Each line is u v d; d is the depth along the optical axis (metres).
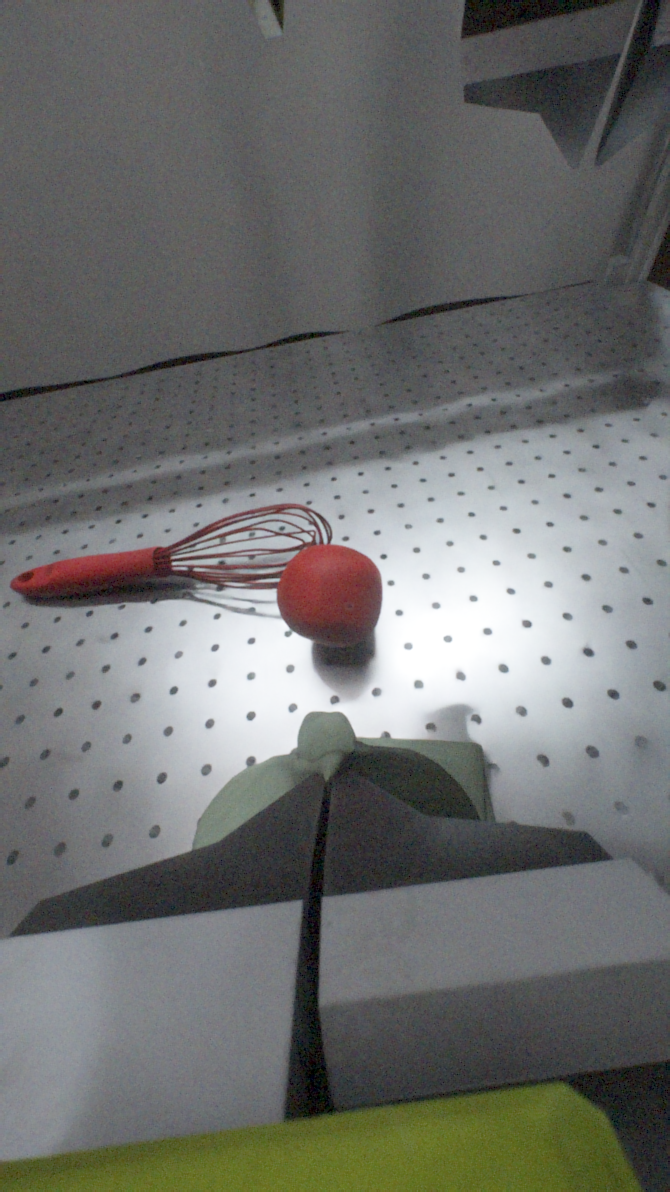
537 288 0.540
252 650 0.256
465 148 0.443
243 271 0.486
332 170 0.427
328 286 0.513
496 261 0.523
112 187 0.426
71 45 0.354
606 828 0.177
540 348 0.448
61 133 0.389
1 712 0.253
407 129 0.418
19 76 0.358
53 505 0.385
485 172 0.460
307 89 0.386
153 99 0.380
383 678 0.233
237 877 0.053
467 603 0.257
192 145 0.400
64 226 0.437
